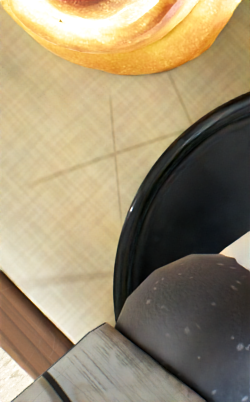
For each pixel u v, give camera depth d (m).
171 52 0.296
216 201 0.302
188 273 0.101
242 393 0.096
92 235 0.305
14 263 0.301
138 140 0.309
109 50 0.285
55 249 0.303
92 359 0.096
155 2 0.279
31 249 0.302
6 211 0.302
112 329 0.100
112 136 0.308
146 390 0.093
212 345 0.095
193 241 0.300
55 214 0.304
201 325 0.096
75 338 0.302
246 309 0.098
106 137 0.308
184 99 0.312
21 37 0.306
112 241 0.306
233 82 0.315
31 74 0.306
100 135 0.307
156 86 0.311
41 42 0.296
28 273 0.301
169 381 0.093
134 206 0.275
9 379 1.163
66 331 0.302
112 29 0.282
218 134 0.304
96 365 0.095
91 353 0.097
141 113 0.310
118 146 0.308
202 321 0.096
